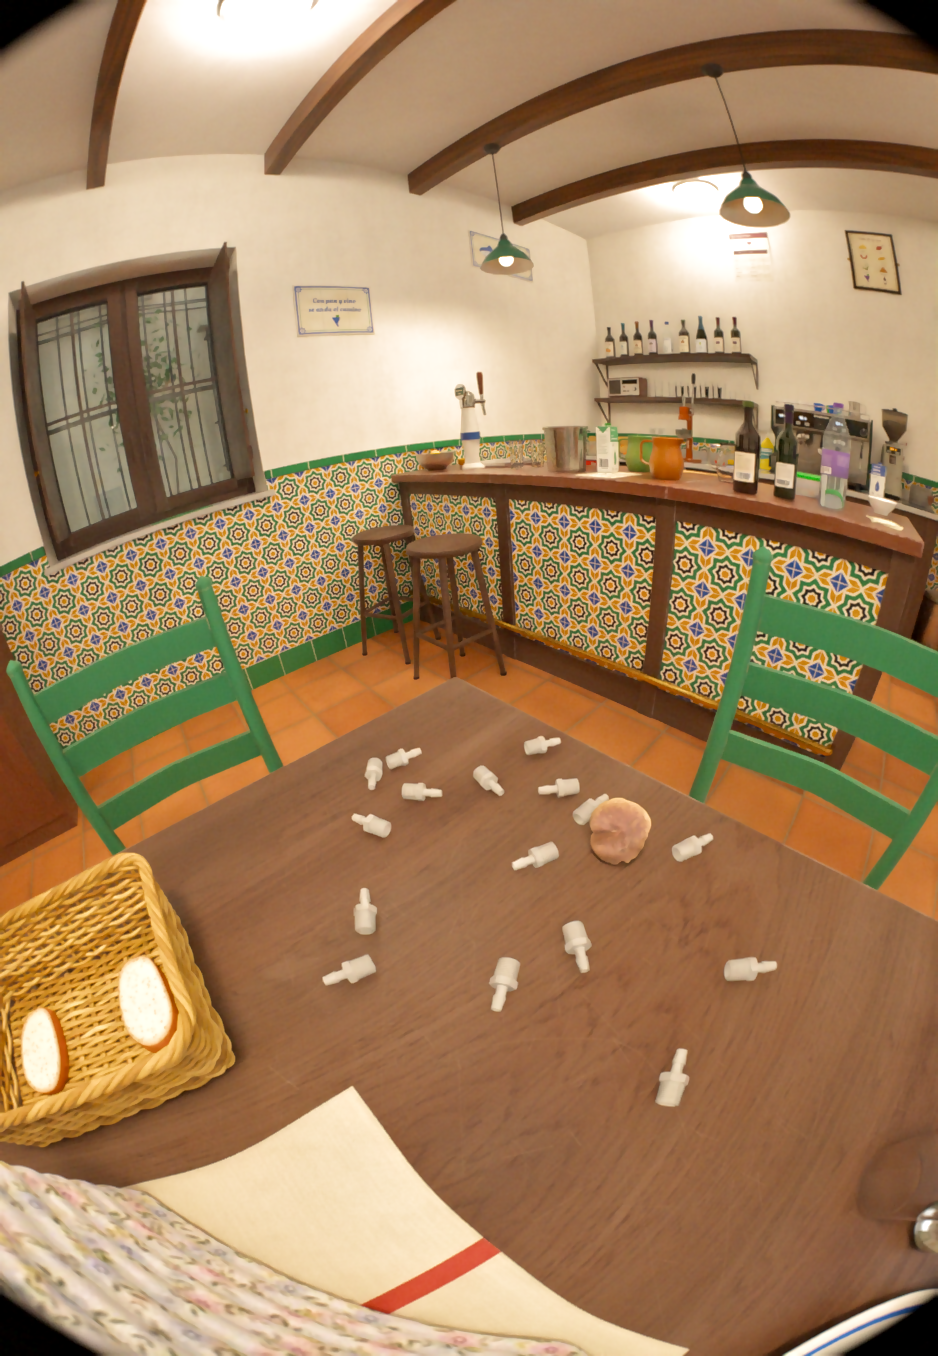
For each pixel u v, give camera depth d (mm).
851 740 1046
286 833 407
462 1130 172
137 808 624
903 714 1425
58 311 928
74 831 1279
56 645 1396
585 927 299
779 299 1769
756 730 1333
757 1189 92
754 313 1960
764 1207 78
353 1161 149
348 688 2104
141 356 1329
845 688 1034
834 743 1098
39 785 1148
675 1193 110
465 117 947
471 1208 122
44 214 509
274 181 1109
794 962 229
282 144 867
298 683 2192
